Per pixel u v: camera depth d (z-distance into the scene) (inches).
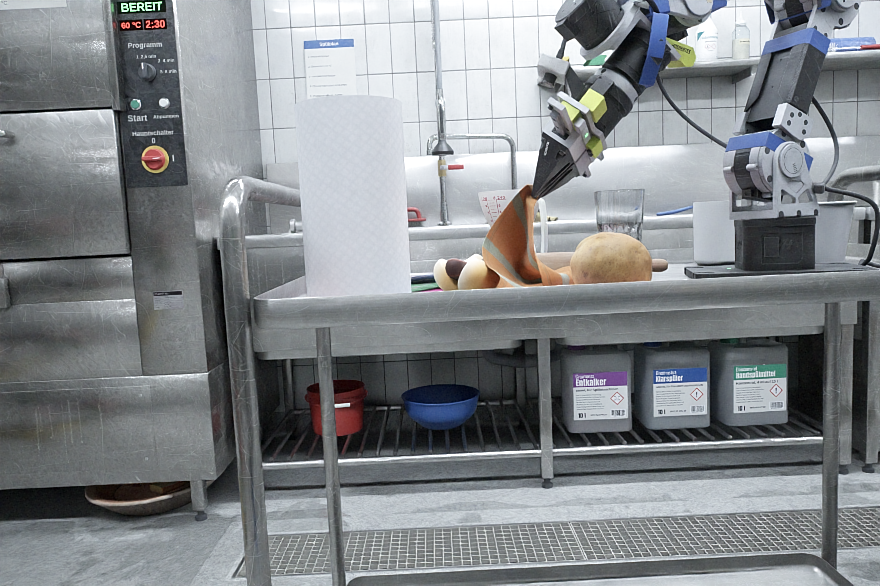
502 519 81.58
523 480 93.43
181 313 80.71
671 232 86.10
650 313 87.17
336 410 98.05
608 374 93.93
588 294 25.27
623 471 94.99
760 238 33.65
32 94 76.63
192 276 80.25
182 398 81.78
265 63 112.18
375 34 111.79
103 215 78.20
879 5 111.73
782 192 33.37
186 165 78.80
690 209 114.50
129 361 81.28
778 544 73.09
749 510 80.87
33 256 78.65
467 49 112.12
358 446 111.18
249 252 86.08
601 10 28.83
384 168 29.45
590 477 93.38
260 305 25.37
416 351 89.75
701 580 47.73
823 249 40.37
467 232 85.77
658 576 48.52
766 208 36.41
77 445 82.20
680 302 25.35
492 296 25.22
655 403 94.44
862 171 41.77
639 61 29.90
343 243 29.19
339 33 111.74
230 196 25.57
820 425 94.37
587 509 83.25
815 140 113.41
